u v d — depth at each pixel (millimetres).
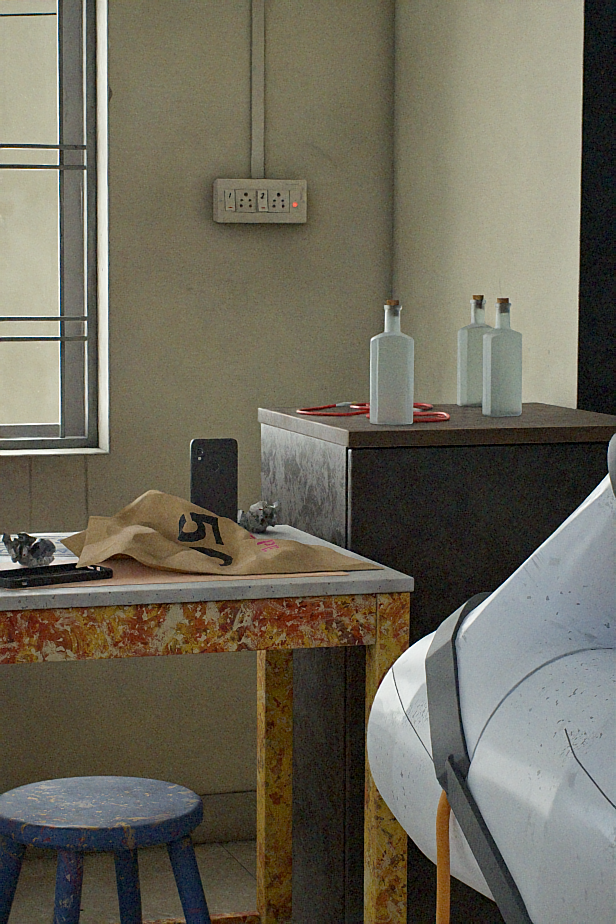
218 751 4382
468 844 790
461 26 4009
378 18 4337
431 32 4156
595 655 794
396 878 2789
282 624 2709
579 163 3535
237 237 4291
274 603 2703
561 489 3188
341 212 4352
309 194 4328
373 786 2776
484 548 3159
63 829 2824
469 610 870
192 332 4281
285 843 3269
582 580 817
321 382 4374
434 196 4163
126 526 2827
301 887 3358
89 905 3965
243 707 4390
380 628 2748
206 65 4238
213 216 4270
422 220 4228
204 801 4373
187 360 4283
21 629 2607
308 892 3324
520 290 3779
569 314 3587
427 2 4172
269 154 4295
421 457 3115
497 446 3151
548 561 825
